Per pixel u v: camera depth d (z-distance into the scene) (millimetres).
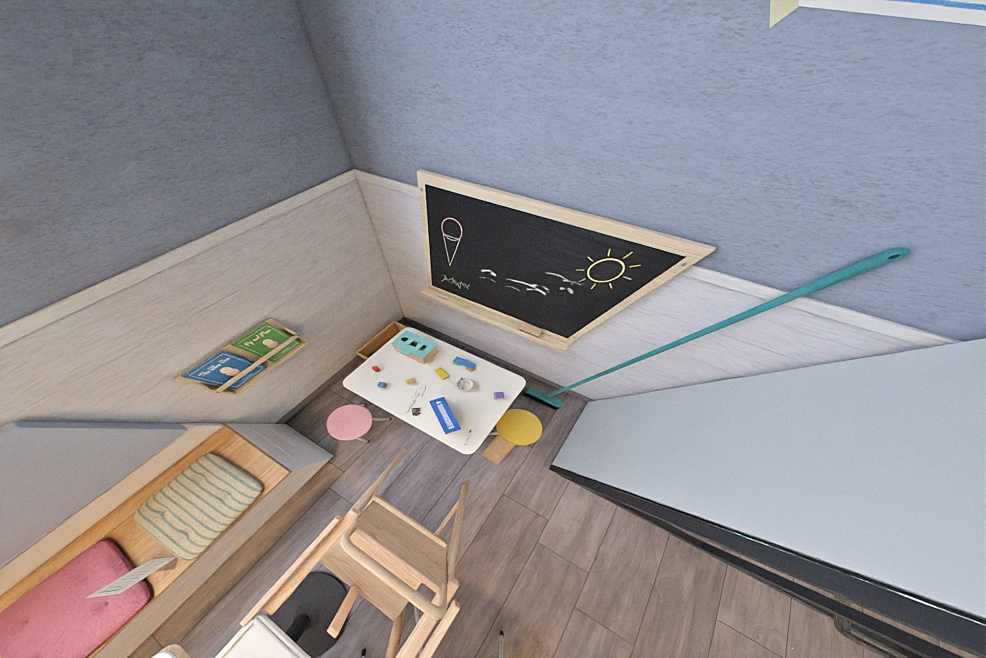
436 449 1375
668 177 424
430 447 1380
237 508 841
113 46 356
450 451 1370
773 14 266
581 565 1120
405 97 511
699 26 292
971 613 270
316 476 1305
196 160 492
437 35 406
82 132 381
